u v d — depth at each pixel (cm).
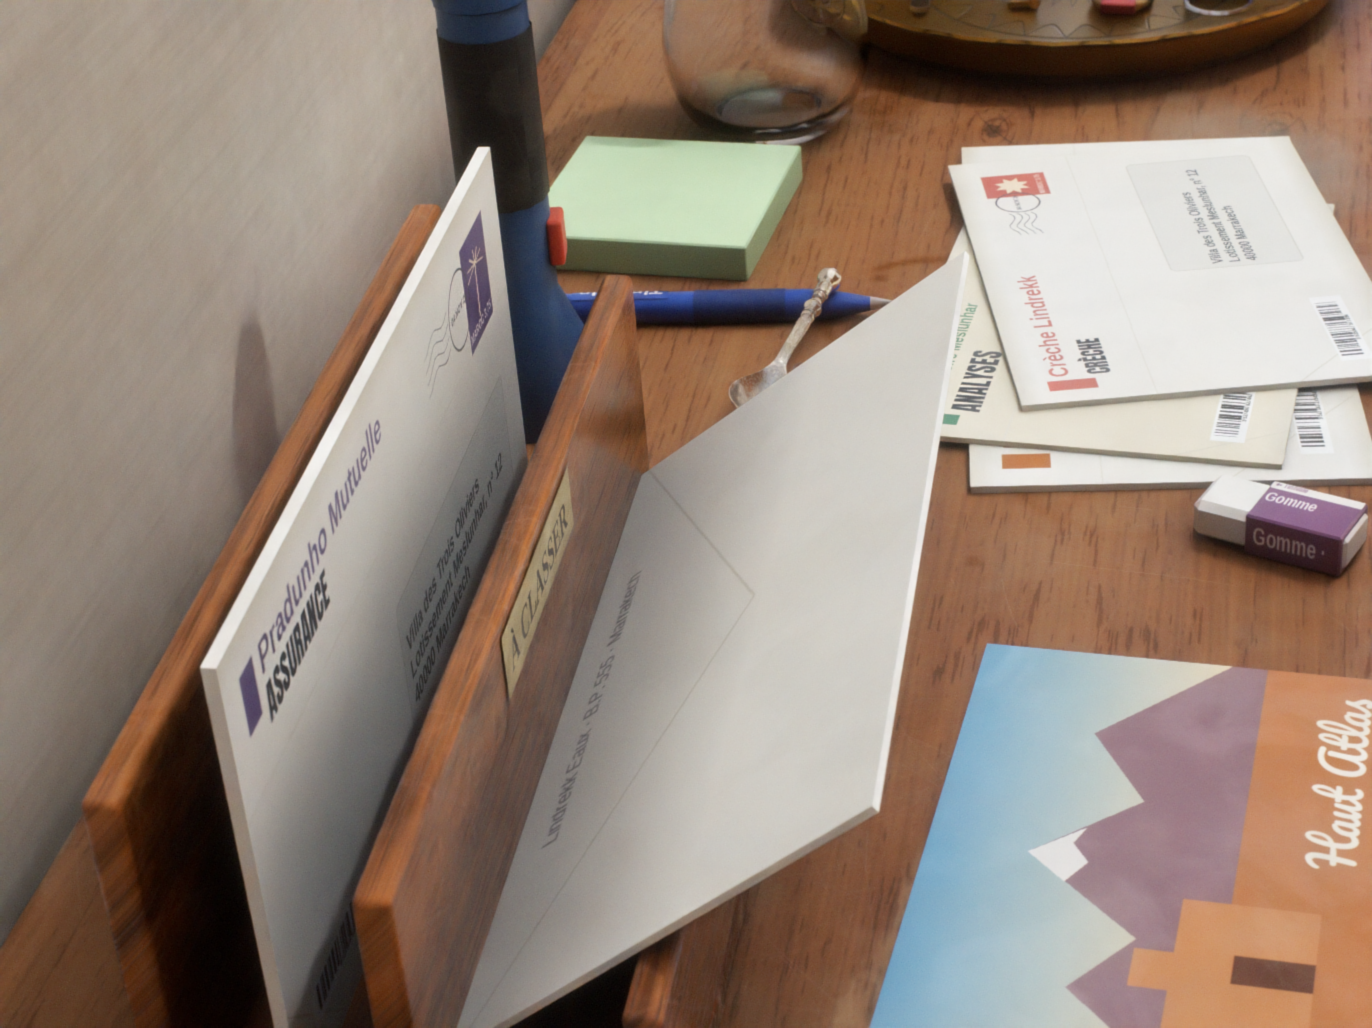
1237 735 63.8
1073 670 66.5
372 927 49.7
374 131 85.5
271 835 51.4
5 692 61.8
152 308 69.0
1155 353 78.5
